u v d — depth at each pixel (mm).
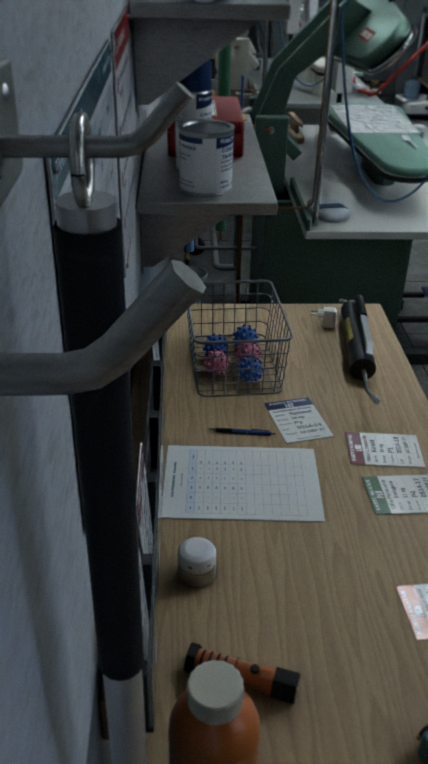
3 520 325
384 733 987
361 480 1421
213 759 718
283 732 986
